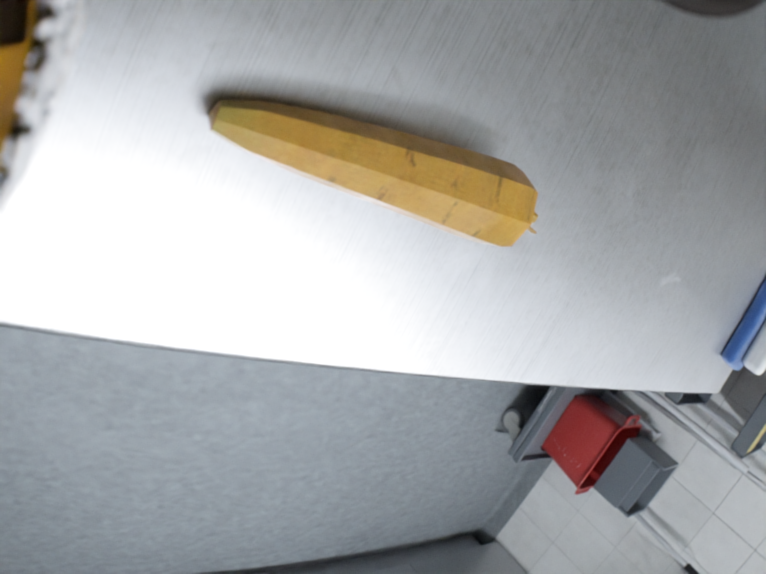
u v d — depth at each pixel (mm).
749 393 1905
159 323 181
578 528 2339
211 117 149
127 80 138
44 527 1279
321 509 1888
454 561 2331
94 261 158
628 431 2125
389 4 168
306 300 211
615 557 2176
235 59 152
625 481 1942
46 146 134
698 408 2057
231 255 184
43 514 1258
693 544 1936
